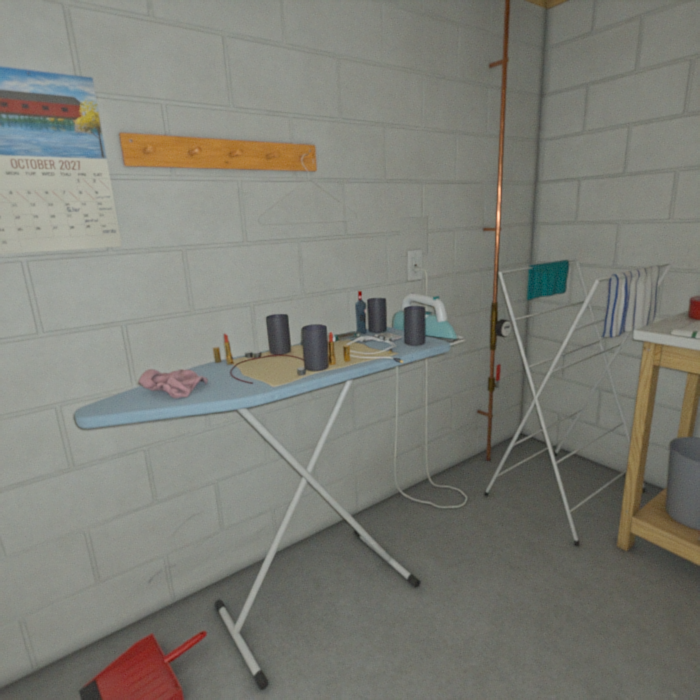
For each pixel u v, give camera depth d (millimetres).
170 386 1122
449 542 1859
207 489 1610
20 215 1158
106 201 1262
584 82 2093
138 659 1410
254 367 1328
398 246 1910
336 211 1700
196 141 1353
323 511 1948
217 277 1485
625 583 1620
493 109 2084
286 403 1734
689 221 1874
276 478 1773
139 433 1435
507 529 1921
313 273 1694
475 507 2073
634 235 2045
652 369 1571
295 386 1174
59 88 1155
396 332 1662
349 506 2033
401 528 1954
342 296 1791
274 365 1338
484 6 1933
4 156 1118
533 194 2378
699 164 1809
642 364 1592
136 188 1299
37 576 1343
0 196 1128
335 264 1743
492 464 2421
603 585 1616
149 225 1338
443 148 1951
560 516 1988
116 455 1410
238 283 1531
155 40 1257
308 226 1644
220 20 1344
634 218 2032
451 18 1842
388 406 2055
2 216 1138
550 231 2359
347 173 1697
